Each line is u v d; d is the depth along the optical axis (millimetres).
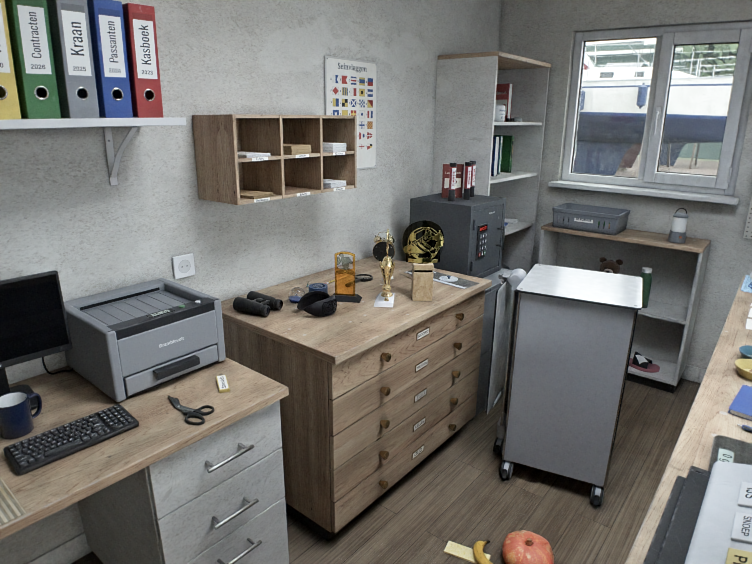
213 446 1402
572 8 3084
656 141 2981
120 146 1563
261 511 1599
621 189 3053
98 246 1666
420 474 2291
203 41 1808
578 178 3339
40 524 1677
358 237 2681
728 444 936
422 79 2844
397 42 2620
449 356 2254
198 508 1401
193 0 1747
